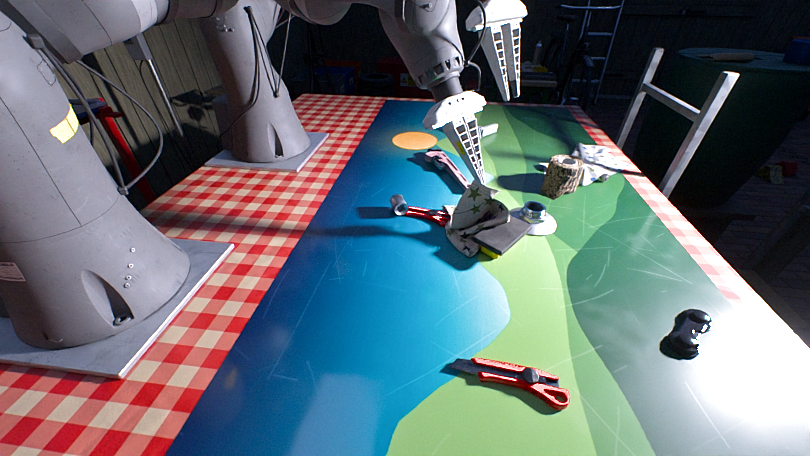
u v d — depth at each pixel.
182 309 0.548
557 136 1.172
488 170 0.958
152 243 0.541
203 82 2.406
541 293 0.581
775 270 1.513
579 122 1.293
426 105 1.452
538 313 0.546
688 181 1.534
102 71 1.710
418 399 0.433
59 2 0.407
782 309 1.297
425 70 0.565
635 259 0.655
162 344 0.496
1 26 0.335
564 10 3.883
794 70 1.201
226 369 0.464
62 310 0.456
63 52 0.439
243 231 0.719
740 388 0.448
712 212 1.585
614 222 0.755
